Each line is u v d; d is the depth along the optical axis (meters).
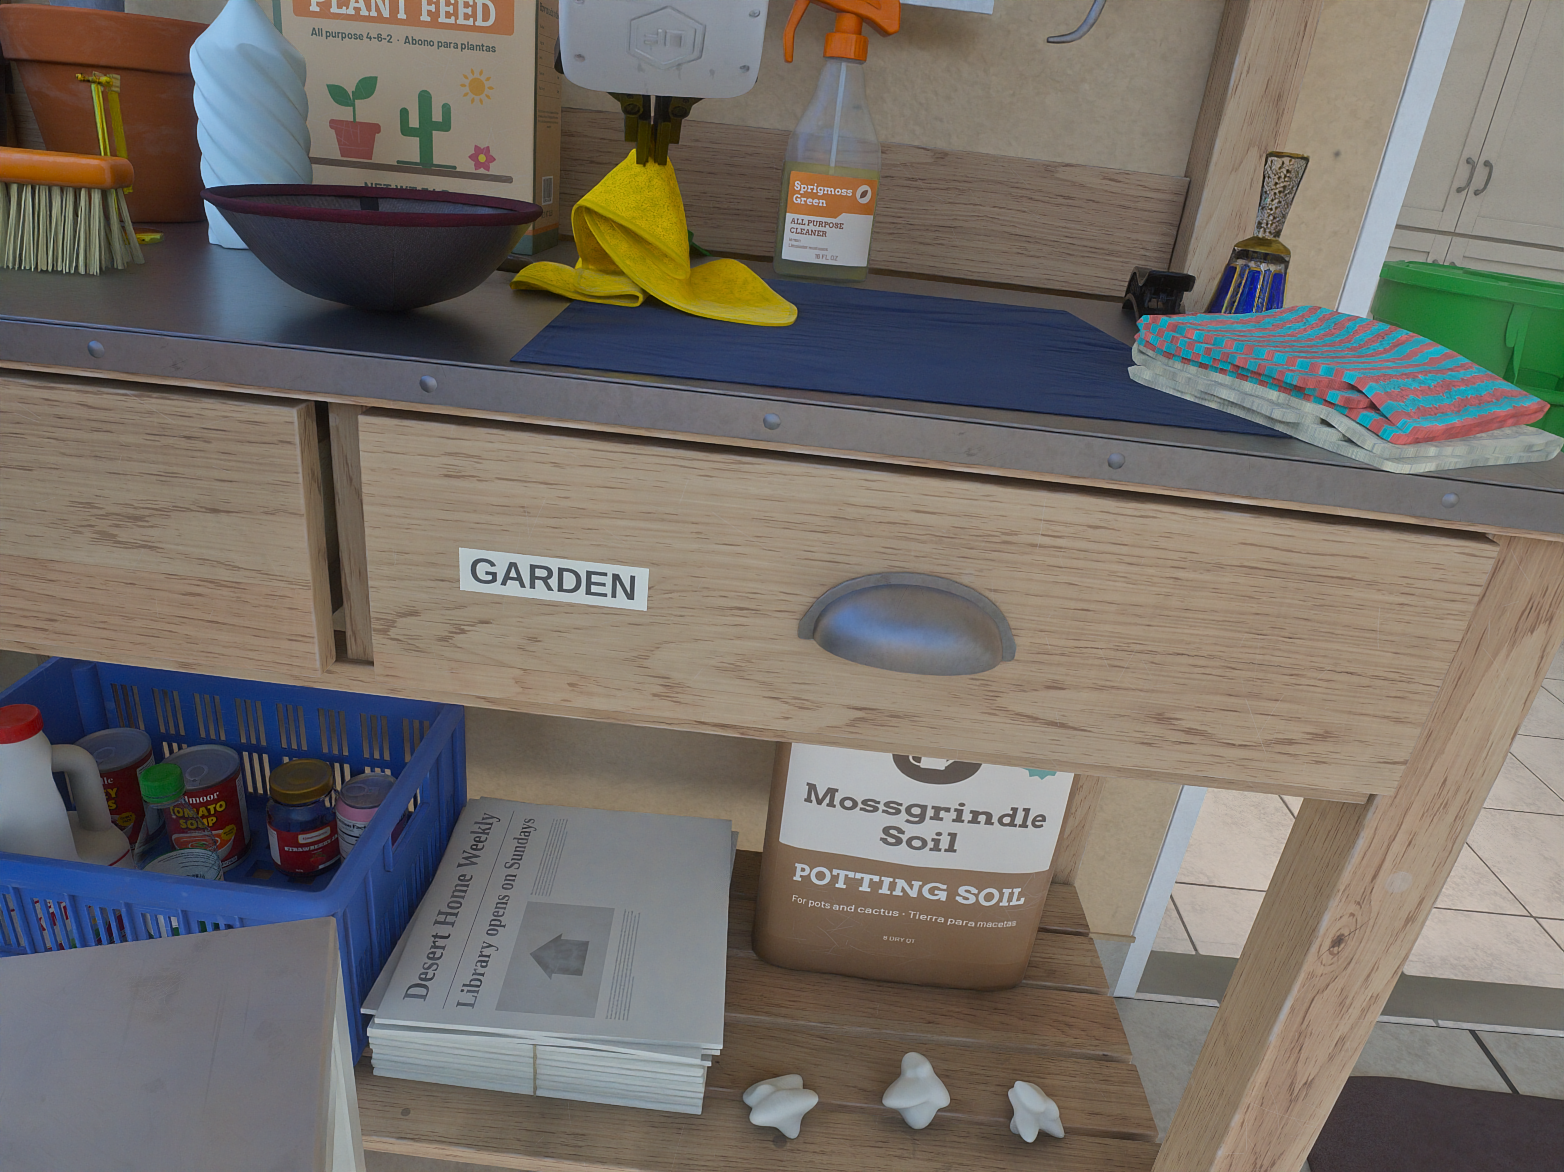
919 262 0.903
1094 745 0.491
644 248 0.591
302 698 1.019
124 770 0.966
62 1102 0.286
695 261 0.828
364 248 0.440
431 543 0.463
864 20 0.740
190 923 0.748
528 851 0.979
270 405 0.441
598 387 0.423
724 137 0.868
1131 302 0.813
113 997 0.321
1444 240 3.385
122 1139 0.278
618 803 1.203
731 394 0.423
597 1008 0.813
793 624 0.471
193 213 0.754
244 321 0.455
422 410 0.434
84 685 1.008
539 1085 0.811
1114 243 0.888
